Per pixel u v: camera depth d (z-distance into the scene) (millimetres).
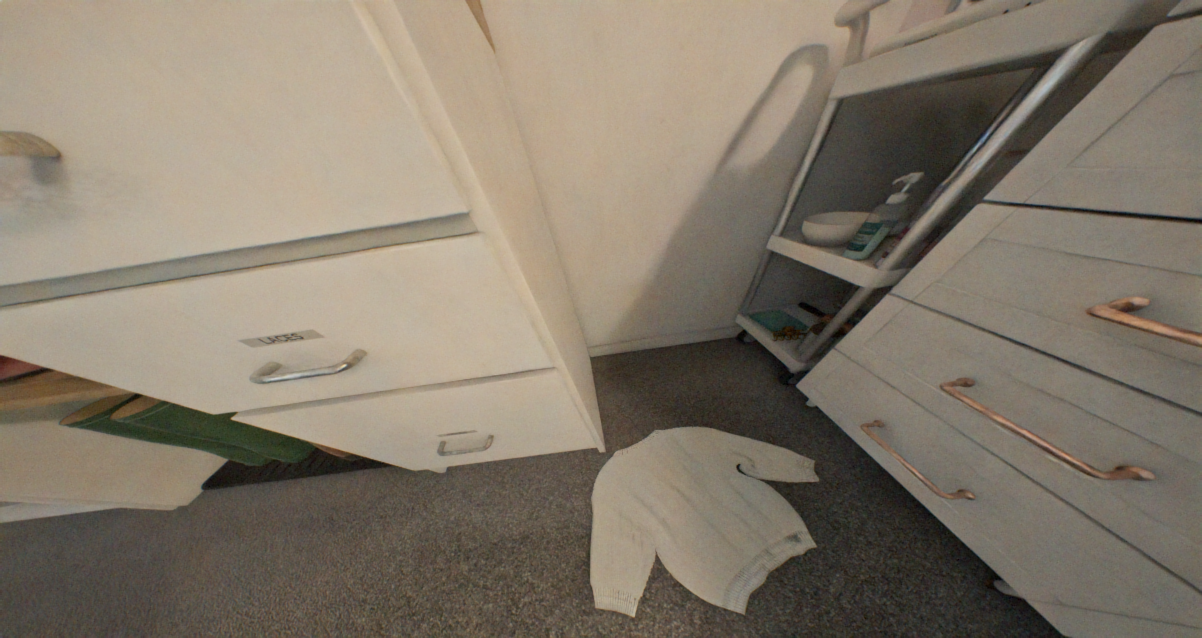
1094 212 244
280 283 193
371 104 123
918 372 406
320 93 118
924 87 473
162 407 556
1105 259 240
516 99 435
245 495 739
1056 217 258
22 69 105
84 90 111
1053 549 313
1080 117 235
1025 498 324
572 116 459
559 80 422
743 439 665
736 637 413
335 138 131
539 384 348
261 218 157
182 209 149
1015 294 296
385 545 587
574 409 423
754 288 773
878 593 431
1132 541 259
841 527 506
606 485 619
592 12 371
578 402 439
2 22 97
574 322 680
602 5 367
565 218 602
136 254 167
